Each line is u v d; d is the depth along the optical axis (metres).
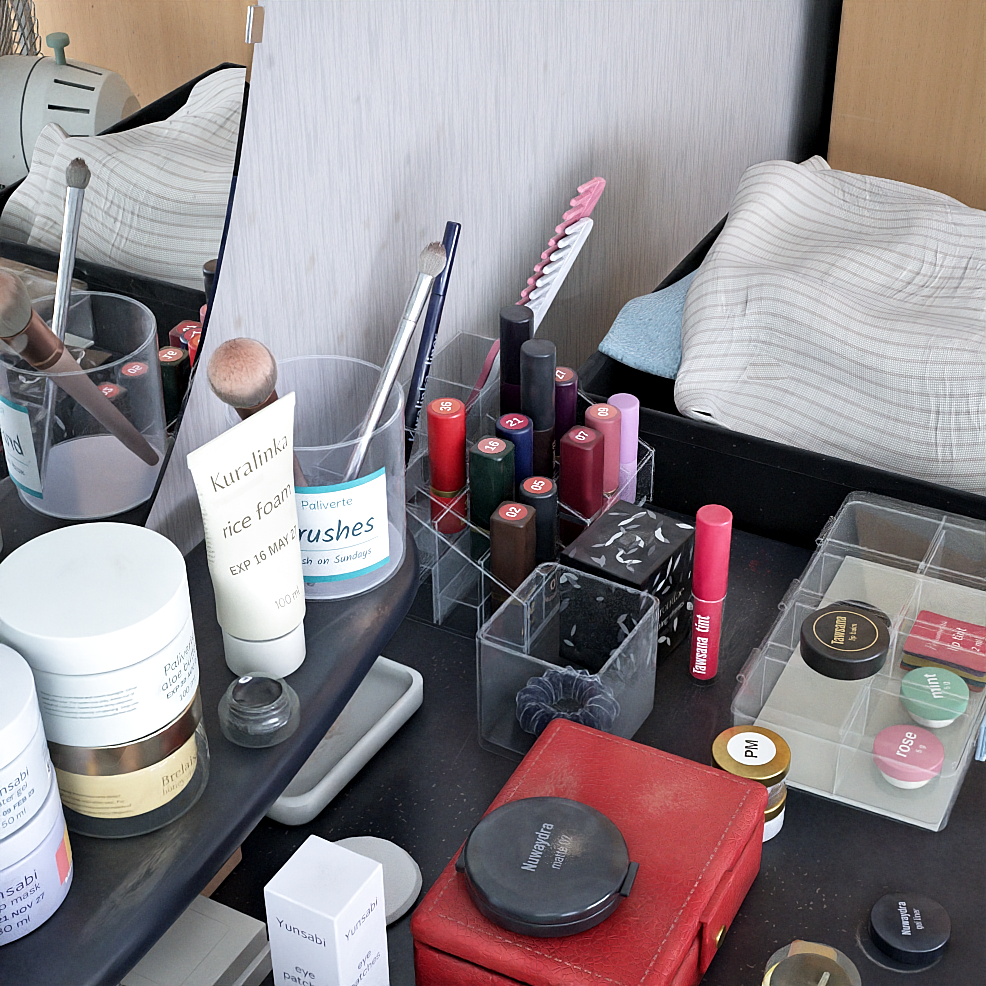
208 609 0.834
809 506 1.026
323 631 0.820
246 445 0.740
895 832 0.832
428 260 0.812
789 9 1.543
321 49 0.913
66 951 0.669
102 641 0.657
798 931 0.784
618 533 0.911
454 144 1.067
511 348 0.976
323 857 0.685
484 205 1.123
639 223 1.364
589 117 1.230
